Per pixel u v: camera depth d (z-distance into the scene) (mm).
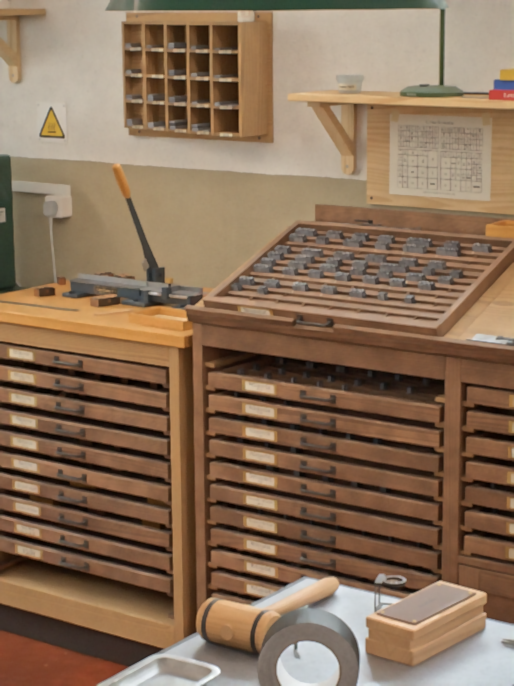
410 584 3836
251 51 4433
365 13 4309
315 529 3968
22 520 4564
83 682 4354
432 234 4076
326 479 4028
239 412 4038
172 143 4752
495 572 3694
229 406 4053
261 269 4126
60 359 4353
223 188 4675
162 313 4323
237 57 4546
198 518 4169
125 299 4575
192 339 4107
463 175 4209
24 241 5158
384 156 4335
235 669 2182
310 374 4138
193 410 4192
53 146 5018
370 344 3763
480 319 3719
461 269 3922
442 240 4068
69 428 4379
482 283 3810
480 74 4149
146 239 4479
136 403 4426
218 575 4170
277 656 2020
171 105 4639
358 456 3857
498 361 3580
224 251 4713
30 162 5084
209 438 4135
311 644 2264
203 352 4072
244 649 2229
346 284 3976
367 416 3968
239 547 4114
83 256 5027
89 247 5006
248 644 2213
